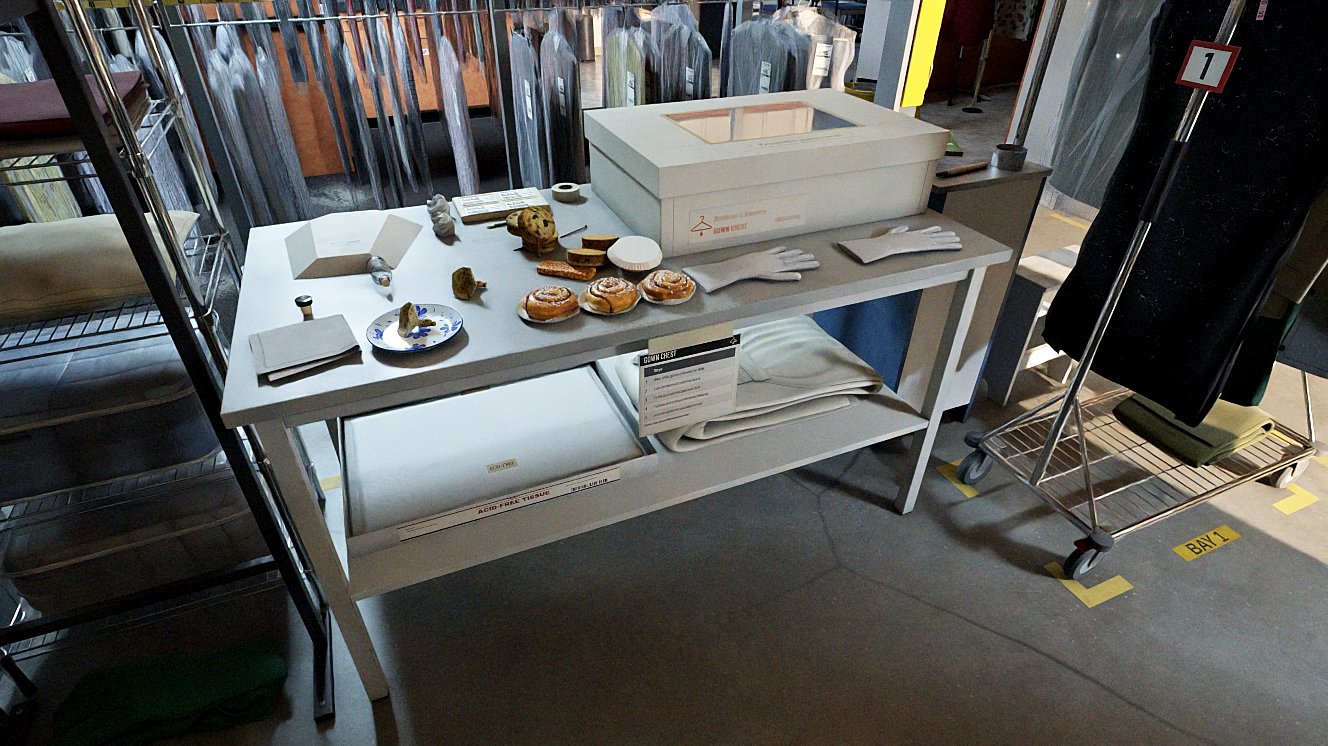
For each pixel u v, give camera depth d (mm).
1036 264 2332
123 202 1022
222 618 1732
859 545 1951
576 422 1769
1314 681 1612
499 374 1239
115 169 996
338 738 1486
